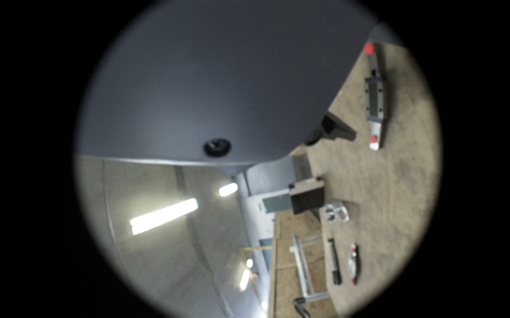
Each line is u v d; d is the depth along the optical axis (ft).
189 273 5.400
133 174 4.473
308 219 9.861
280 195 19.568
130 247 3.040
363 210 0.389
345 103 0.394
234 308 7.113
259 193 20.052
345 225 0.555
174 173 7.699
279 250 6.595
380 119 0.224
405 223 0.179
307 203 0.906
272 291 3.430
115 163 3.590
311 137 0.173
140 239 3.684
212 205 11.592
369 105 0.248
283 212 13.604
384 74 0.182
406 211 0.181
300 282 3.627
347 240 0.526
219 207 12.822
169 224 5.830
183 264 5.367
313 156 0.987
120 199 3.437
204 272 6.597
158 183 6.025
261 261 18.406
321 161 0.827
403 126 0.177
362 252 0.372
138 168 4.863
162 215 5.169
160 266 3.930
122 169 3.906
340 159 0.550
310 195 0.884
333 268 0.632
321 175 0.880
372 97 0.228
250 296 10.892
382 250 0.252
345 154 0.494
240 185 19.797
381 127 0.241
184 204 7.120
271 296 3.171
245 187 19.634
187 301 3.987
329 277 0.820
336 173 0.622
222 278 8.105
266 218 19.429
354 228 0.458
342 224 0.593
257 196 20.130
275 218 12.322
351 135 0.199
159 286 3.234
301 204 0.911
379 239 0.277
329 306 2.091
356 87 0.303
